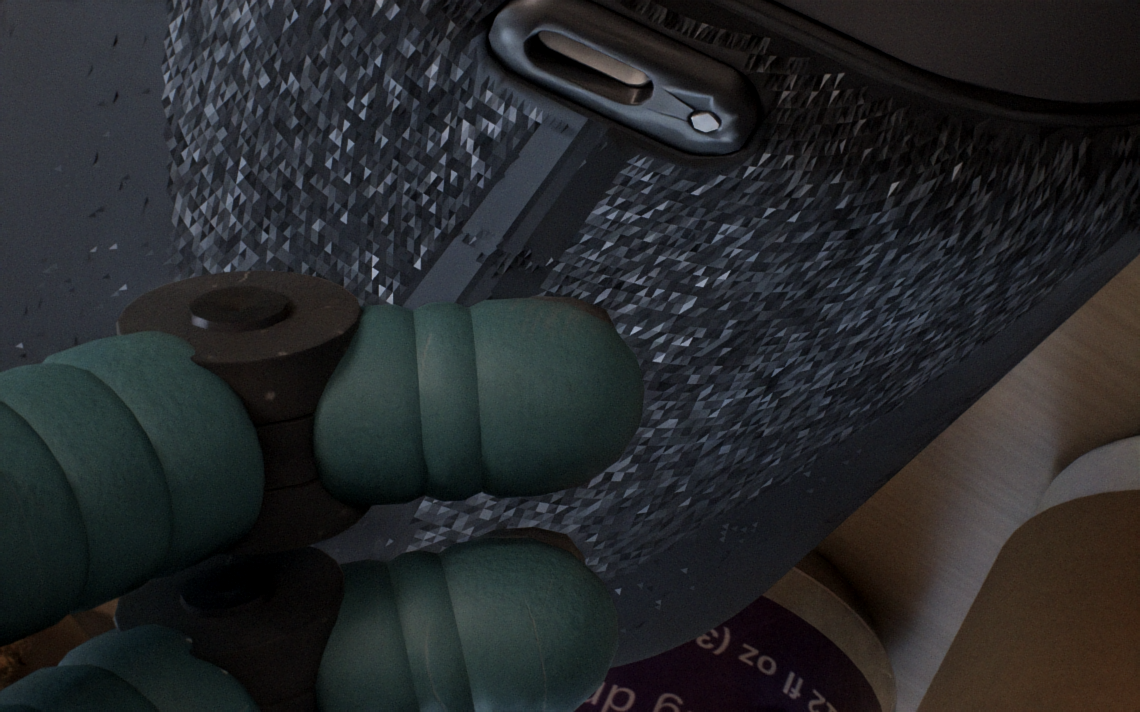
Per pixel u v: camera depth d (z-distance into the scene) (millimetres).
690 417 203
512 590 131
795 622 347
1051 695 282
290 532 129
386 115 183
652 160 179
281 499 128
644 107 176
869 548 362
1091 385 322
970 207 180
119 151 200
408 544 227
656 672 334
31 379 121
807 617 349
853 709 349
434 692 130
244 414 124
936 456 342
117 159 201
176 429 121
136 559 121
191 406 122
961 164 178
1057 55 177
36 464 117
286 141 188
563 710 134
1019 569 308
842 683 348
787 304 189
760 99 175
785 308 189
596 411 129
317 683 130
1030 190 180
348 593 131
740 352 195
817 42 174
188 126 192
